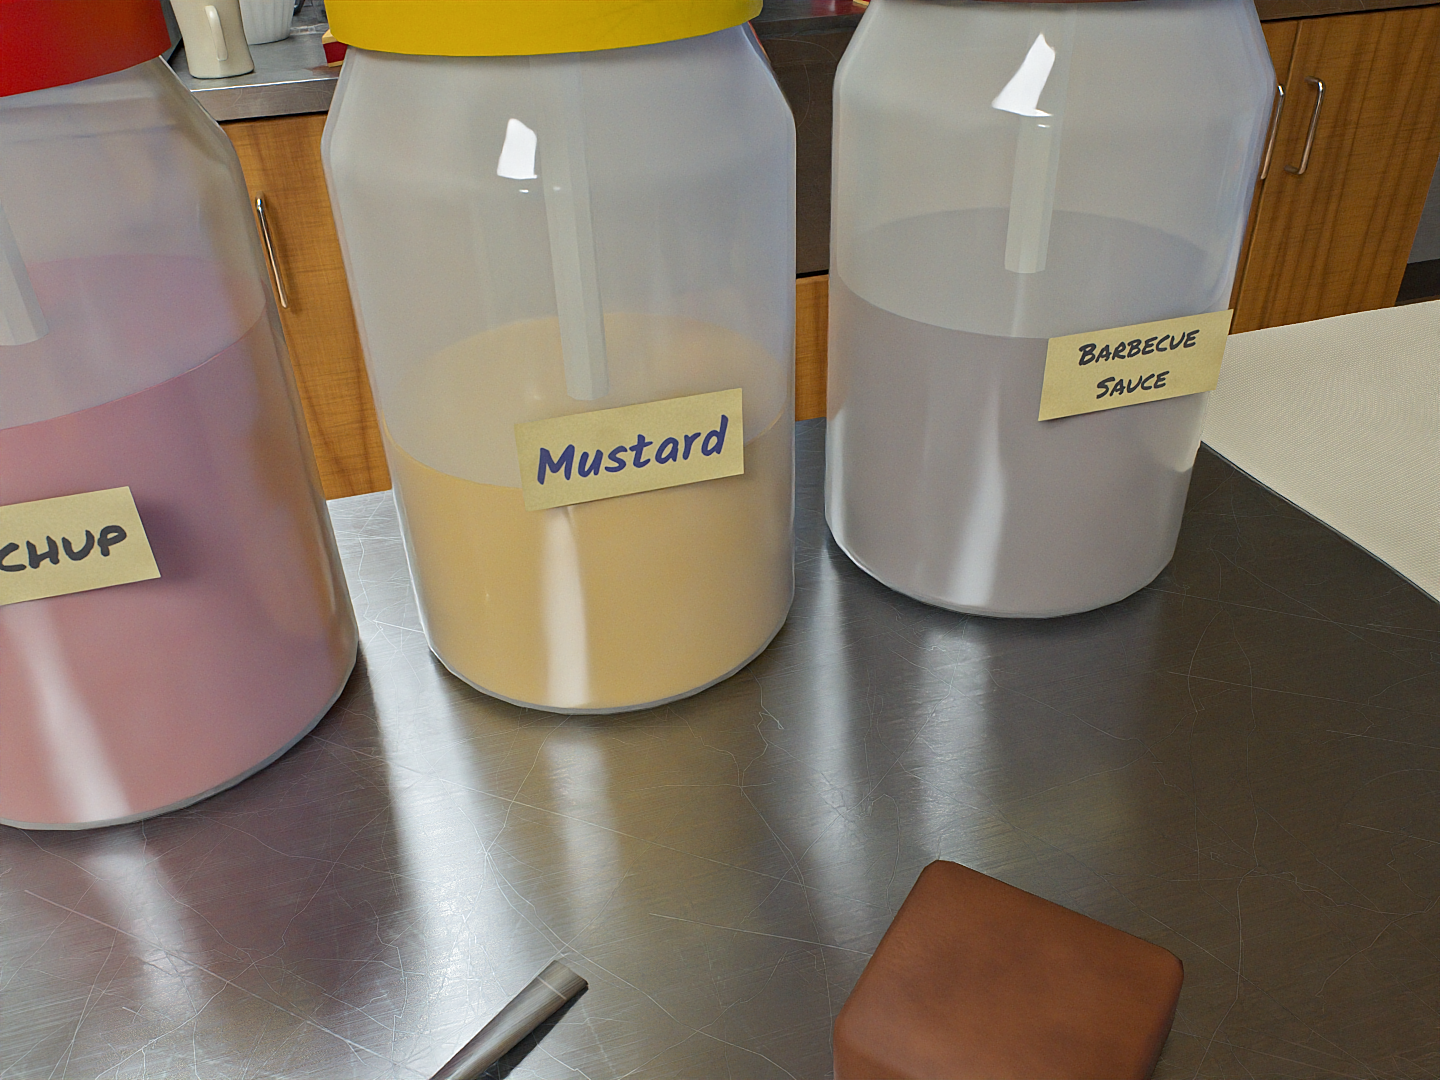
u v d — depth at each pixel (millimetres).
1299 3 1762
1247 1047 298
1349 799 368
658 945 331
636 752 398
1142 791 374
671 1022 310
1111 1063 267
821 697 419
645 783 385
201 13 1413
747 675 431
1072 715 406
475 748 402
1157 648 436
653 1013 312
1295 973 316
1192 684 418
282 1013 316
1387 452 554
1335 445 561
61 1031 314
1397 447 557
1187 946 324
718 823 369
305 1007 317
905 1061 271
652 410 347
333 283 1573
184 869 361
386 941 335
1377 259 2075
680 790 382
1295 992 311
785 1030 306
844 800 376
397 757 400
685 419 351
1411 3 1817
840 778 384
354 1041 308
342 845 367
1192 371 399
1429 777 375
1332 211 1991
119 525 318
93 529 316
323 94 1443
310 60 1546
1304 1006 307
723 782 384
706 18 314
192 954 334
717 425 356
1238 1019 304
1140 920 332
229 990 323
